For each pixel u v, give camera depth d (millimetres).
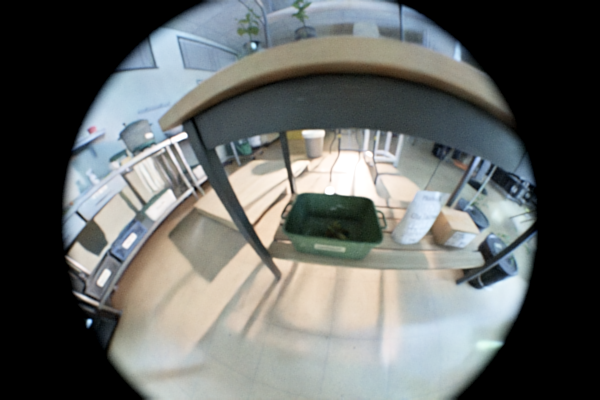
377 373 283
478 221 419
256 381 309
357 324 467
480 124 56
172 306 547
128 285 603
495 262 208
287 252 543
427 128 101
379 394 209
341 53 58
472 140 76
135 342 284
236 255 832
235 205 309
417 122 102
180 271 750
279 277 671
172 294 609
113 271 459
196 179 1473
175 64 694
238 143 2213
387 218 613
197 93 94
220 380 289
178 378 235
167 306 540
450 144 99
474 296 325
